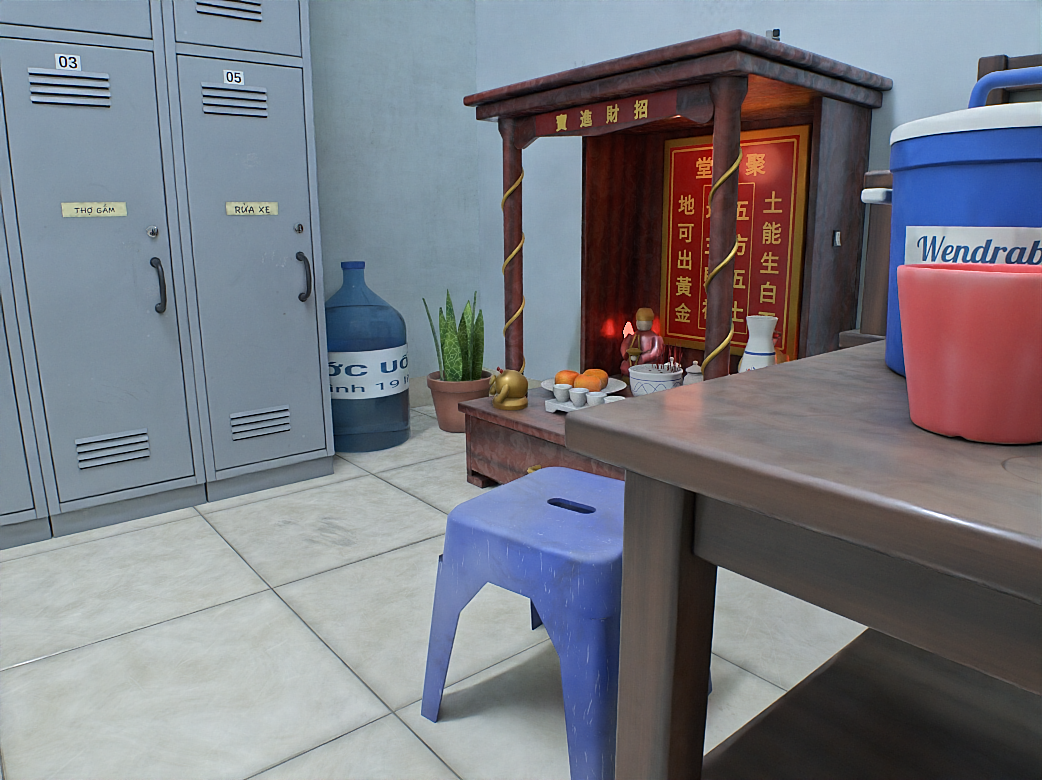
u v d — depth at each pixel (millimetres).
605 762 692
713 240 1147
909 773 540
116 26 1251
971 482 328
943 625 329
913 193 527
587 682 687
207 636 1011
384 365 1841
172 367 1419
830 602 375
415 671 932
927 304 389
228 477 1530
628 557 472
